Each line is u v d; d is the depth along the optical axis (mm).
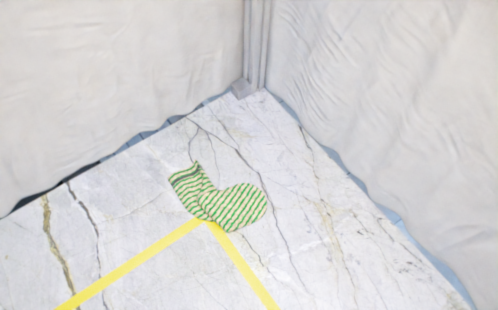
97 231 987
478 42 605
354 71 867
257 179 1053
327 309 910
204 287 929
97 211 1010
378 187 980
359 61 841
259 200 1018
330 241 980
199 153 1087
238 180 1052
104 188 1038
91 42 824
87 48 827
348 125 985
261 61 1094
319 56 914
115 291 923
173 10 869
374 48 789
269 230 991
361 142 963
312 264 955
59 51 786
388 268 952
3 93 782
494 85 622
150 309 906
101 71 889
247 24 1004
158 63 972
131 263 952
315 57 930
